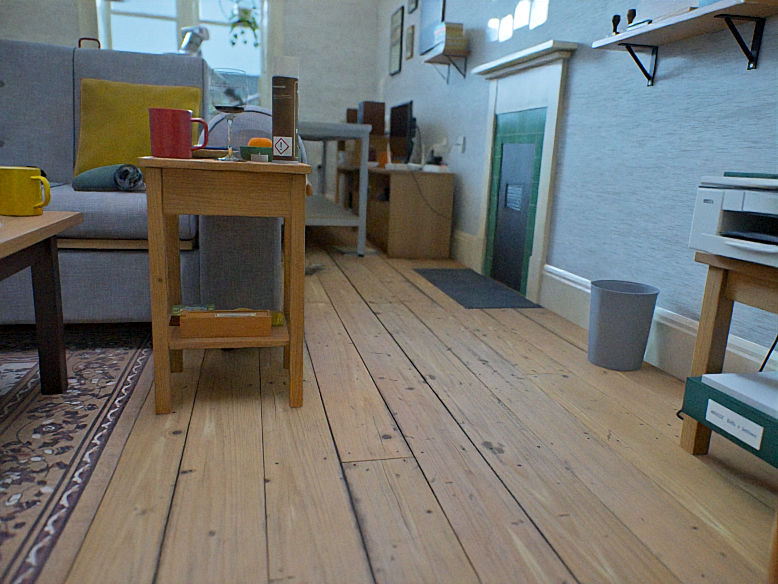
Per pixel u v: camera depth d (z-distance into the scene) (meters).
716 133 1.586
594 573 0.877
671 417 1.438
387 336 1.963
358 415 1.359
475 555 0.901
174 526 0.937
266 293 1.656
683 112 1.704
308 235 4.265
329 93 5.747
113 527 0.929
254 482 1.067
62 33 5.149
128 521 0.945
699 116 1.645
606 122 2.064
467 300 2.503
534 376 1.663
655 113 1.819
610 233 2.041
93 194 1.597
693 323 1.653
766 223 1.136
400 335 1.983
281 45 5.537
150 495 1.015
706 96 1.621
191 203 1.238
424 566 0.871
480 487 1.086
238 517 0.965
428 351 1.832
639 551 0.932
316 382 1.542
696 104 1.656
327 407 1.393
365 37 5.710
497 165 2.931
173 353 1.548
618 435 1.325
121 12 5.414
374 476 1.106
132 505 0.986
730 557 0.932
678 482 1.142
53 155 2.053
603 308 1.723
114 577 0.824
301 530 0.939
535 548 0.924
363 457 1.172
